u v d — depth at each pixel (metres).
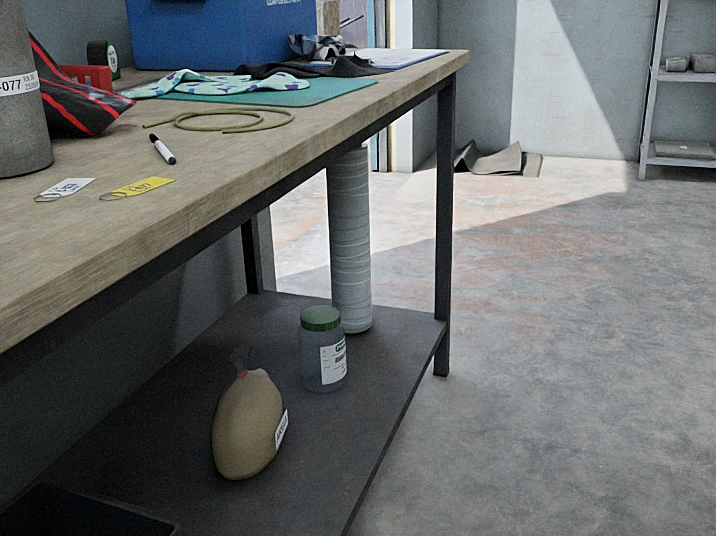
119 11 1.511
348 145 1.029
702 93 3.886
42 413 1.414
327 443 1.420
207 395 1.594
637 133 4.079
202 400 1.575
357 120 0.964
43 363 1.403
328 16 7.486
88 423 1.552
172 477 1.334
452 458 1.649
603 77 4.028
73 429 1.507
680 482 1.555
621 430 1.734
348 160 1.655
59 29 1.353
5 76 0.643
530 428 1.750
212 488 1.303
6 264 0.466
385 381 1.631
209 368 1.704
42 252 0.485
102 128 0.827
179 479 1.328
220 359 1.742
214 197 0.625
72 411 1.498
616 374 1.974
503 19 4.095
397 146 3.978
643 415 1.790
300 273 2.695
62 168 0.702
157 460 1.382
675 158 3.702
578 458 1.639
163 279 1.770
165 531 0.993
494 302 2.420
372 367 1.690
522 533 1.425
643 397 1.865
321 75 1.283
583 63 4.036
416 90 1.245
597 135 4.158
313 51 1.481
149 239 0.540
